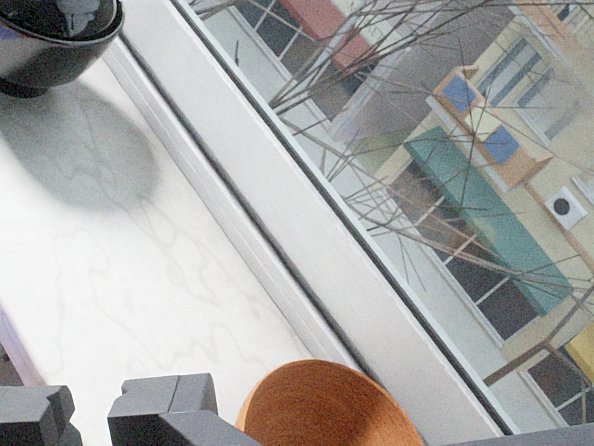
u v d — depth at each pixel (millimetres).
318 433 421
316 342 474
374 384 416
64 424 116
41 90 485
